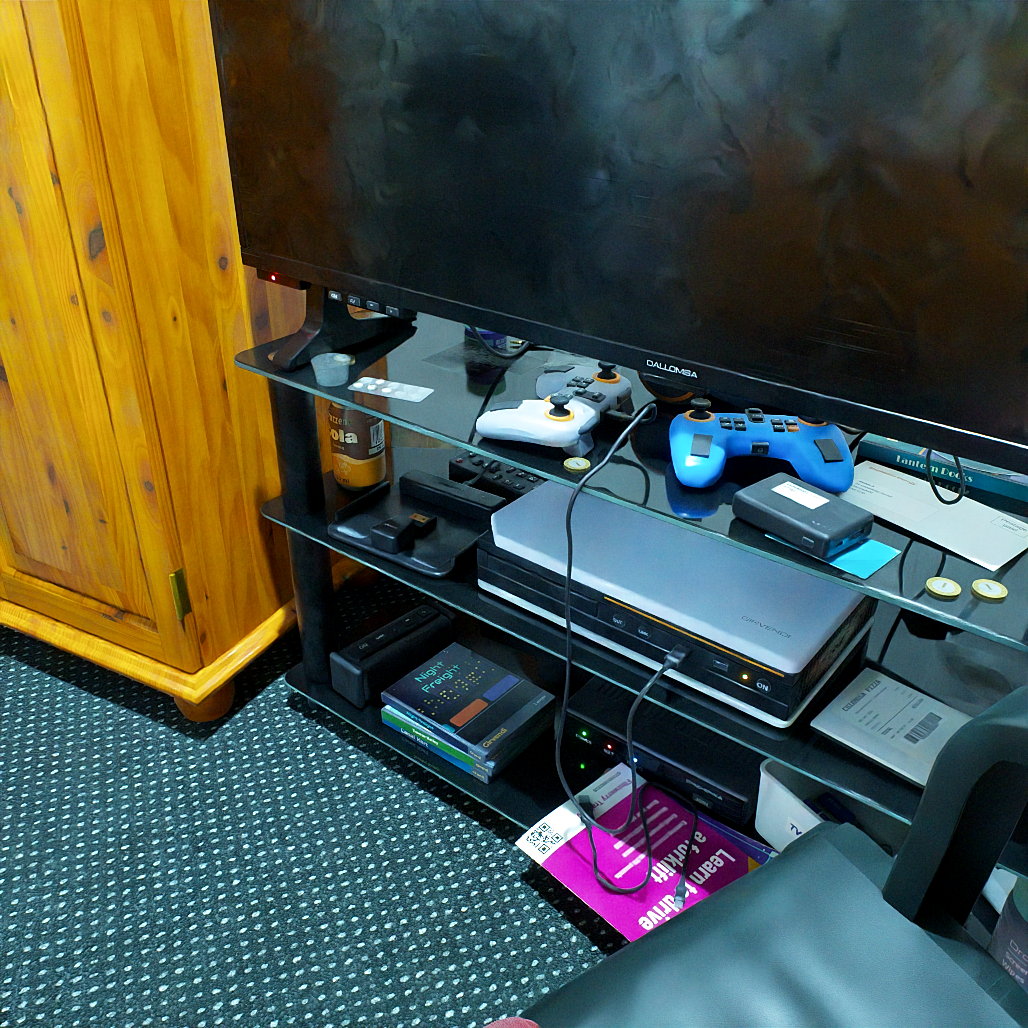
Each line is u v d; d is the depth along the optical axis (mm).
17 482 1222
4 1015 945
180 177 1018
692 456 818
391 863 1105
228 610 1259
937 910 552
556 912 1051
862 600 917
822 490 781
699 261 758
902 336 687
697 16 684
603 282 818
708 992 516
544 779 1151
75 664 1404
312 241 1013
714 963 531
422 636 1290
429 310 950
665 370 814
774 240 715
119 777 1215
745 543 757
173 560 1150
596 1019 506
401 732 1214
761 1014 505
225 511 1207
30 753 1249
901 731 842
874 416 721
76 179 937
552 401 863
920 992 511
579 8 734
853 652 945
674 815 1085
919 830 519
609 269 810
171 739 1274
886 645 955
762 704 850
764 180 701
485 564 1011
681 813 1088
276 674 1389
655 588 899
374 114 895
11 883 1077
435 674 1249
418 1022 943
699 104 708
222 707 1292
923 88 617
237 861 1106
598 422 903
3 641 1448
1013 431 667
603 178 779
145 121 962
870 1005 506
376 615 1428
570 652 915
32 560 1291
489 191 851
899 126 634
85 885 1076
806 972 523
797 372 745
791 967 526
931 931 540
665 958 537
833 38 637
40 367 1096
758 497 769
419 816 1165
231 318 1135
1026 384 650
